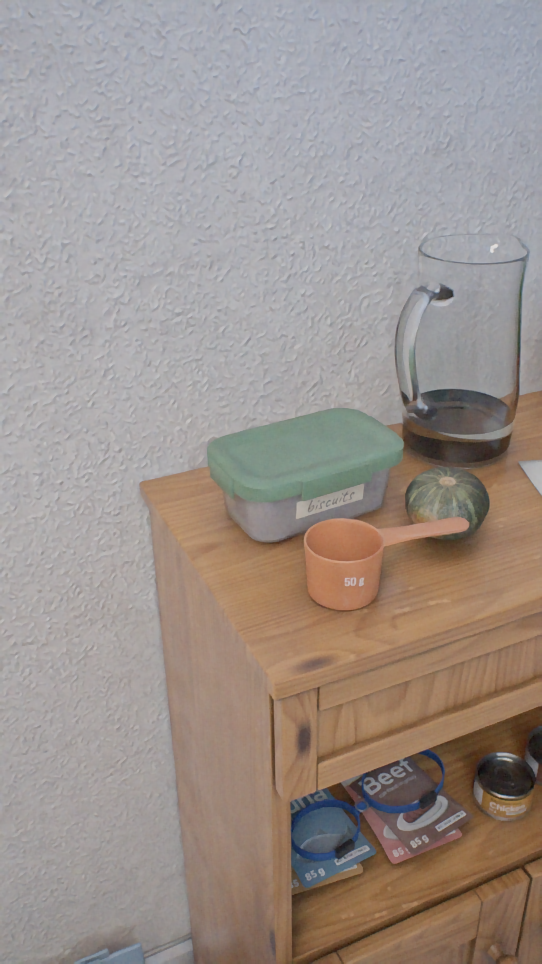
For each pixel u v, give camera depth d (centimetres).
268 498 76.0
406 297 96.5
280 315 91.1
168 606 94.2
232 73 78.2
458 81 87.6
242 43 77.5
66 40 71.7
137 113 76.4
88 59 73.0
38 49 71.1
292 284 90.0
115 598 98.4
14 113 72.5
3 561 90.5
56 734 103.6
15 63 70.9
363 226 90.4
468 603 72.4
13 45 70.3
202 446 94.2
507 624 74.0
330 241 89.6
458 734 78.2
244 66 78.4
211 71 77.4
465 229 95.7
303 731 69.4
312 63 80.8
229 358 90.8
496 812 100.4
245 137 81.3
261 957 90.9
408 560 77.7
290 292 90.3
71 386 85.1
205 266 85.3
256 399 94.4
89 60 73.0
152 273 83.4
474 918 94.2
